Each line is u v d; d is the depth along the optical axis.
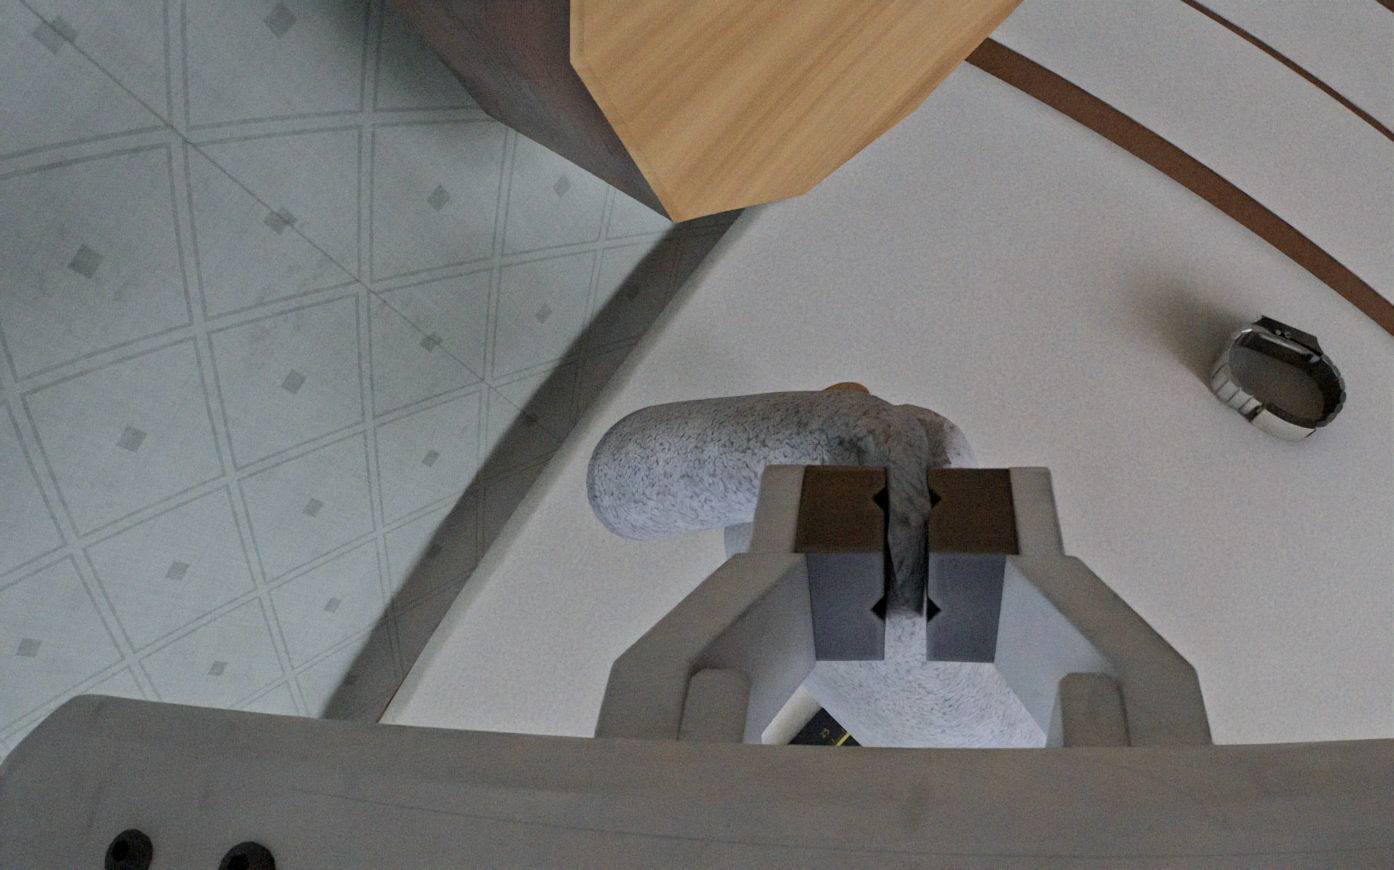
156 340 0.234
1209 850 0.065
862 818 0.068
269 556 0.355
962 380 0.448
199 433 0.277
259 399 0.297
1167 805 0.067
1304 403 0.437
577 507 0.453
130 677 0.305
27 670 0.245
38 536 0.225
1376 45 0.460
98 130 0.167
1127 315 0.448
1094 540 0.435
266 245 0.255
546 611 0.448
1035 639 0.100
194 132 0.199
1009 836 0.067
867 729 0.203
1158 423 0.440
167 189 0.203
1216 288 0.447
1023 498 0.106
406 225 0.311
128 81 0.166
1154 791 0.069
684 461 0.155
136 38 0.159
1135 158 0.458
